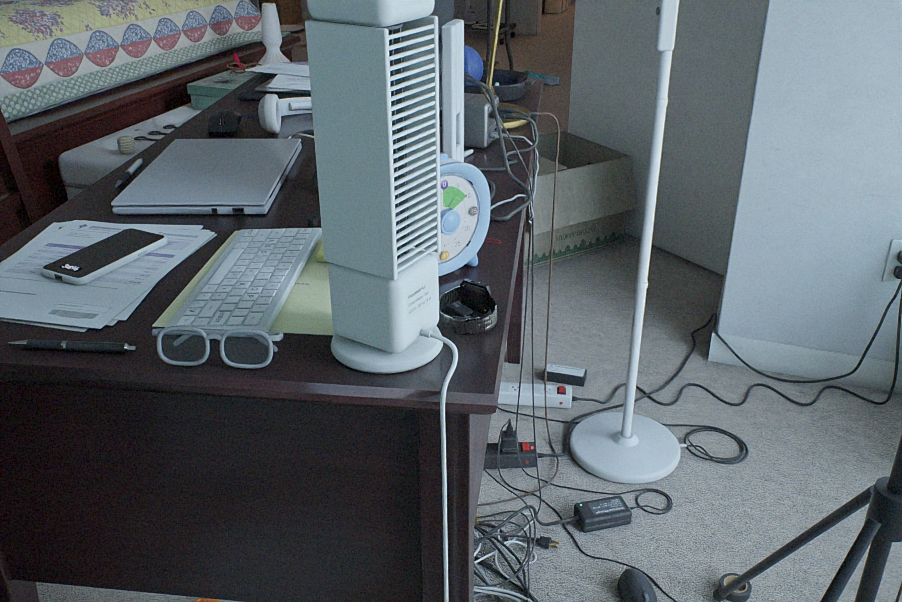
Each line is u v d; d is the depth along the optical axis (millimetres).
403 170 790
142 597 1595
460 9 6829
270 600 1053
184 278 1071
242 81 2937
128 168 1436
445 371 873
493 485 1877
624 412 1931
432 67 795
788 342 2252
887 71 1902
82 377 883
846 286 2137
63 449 983
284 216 1256
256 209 1254
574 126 3188
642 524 1765
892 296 2109
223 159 1430
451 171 1012
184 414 939
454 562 975
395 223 799
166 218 1251
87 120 2679
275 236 1158
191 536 1021
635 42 2836
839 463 1941
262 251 1113
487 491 1859
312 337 937
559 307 2623
